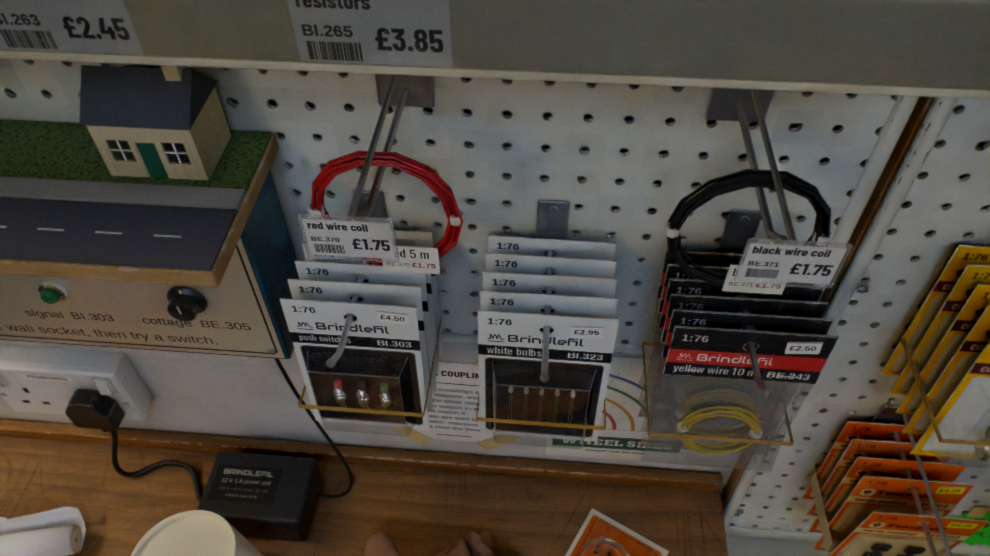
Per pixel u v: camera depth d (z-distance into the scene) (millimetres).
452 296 605
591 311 500
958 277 520
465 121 475
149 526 814
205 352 585
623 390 726
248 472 798
